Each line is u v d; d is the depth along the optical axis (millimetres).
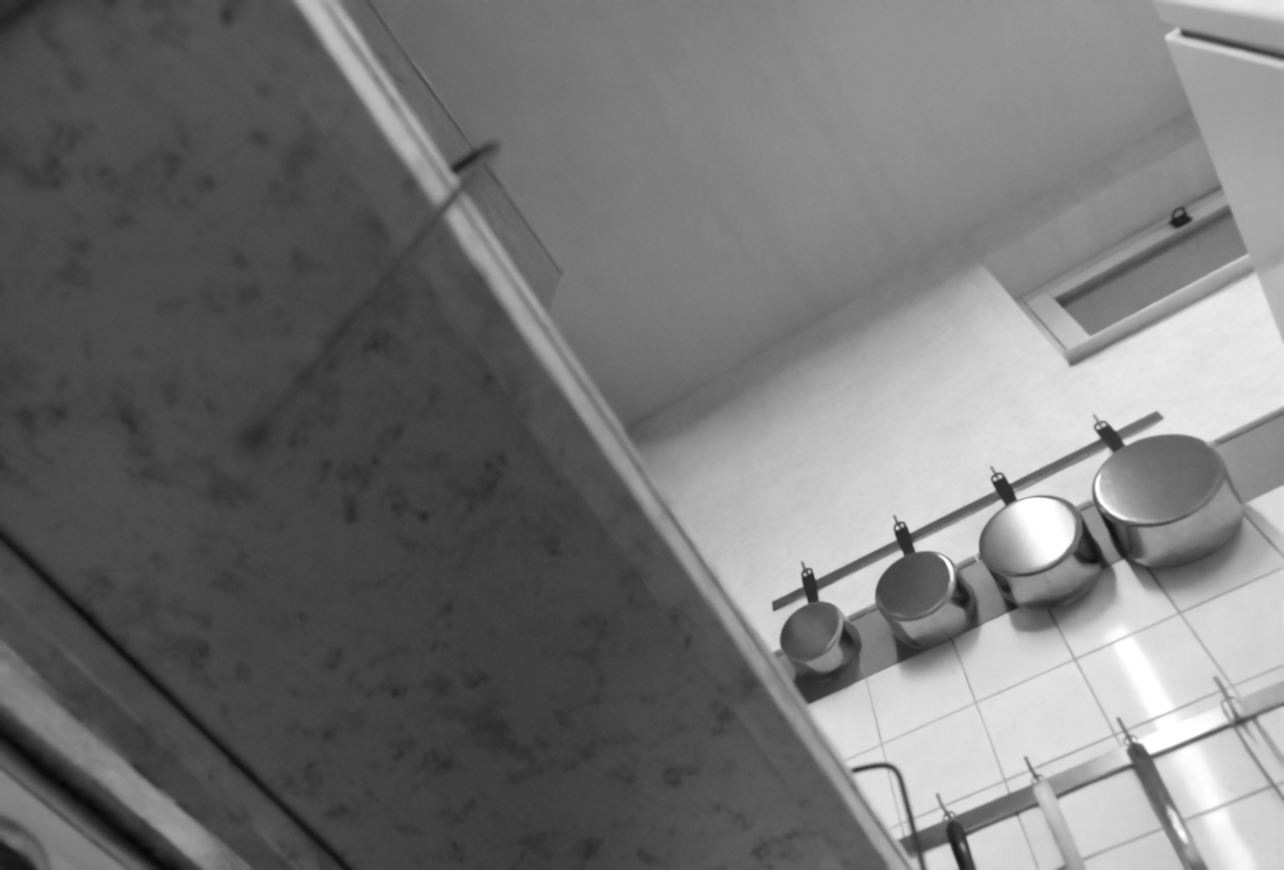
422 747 856
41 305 676
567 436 675
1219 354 1788
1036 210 2689
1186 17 1265
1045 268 2651
